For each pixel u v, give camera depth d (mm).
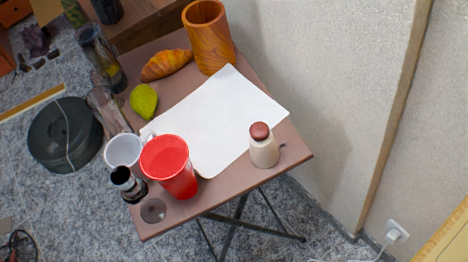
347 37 695
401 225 1048
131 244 1399
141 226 714
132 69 1004
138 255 1368
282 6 822
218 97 917
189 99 920
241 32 1212
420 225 953
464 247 592
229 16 1219
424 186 837
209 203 742
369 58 676
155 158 716
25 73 2103
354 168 983
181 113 895
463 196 730
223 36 879
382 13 584
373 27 620
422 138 749
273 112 876
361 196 1048
